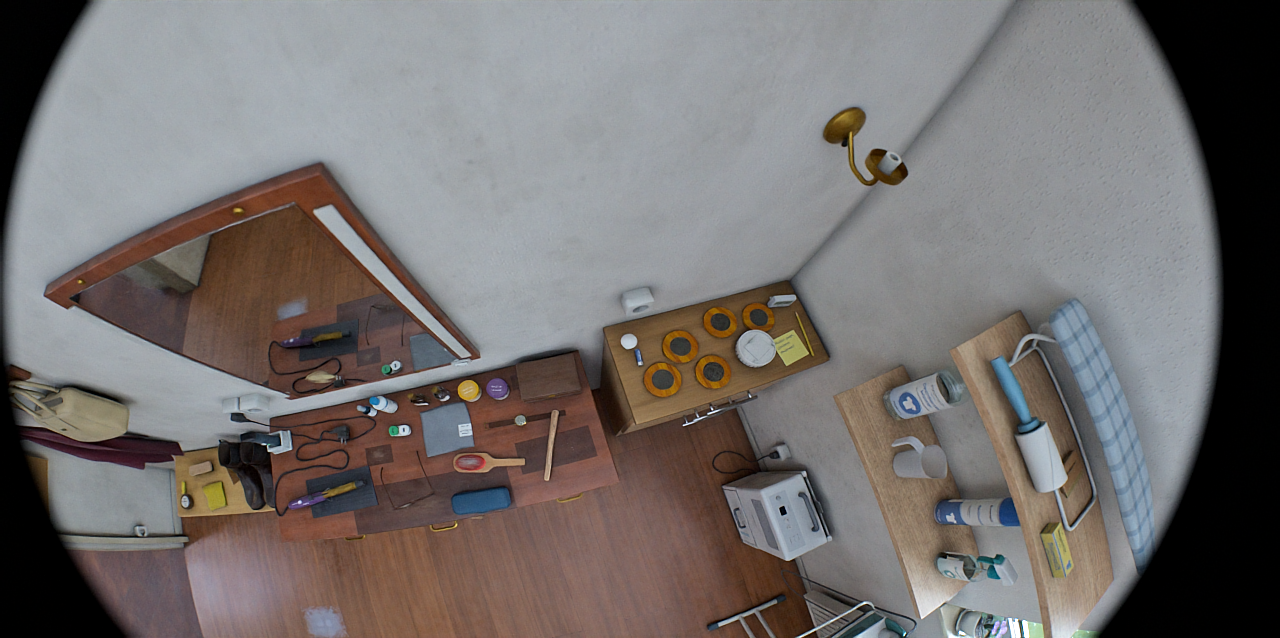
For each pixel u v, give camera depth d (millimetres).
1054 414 414
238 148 298
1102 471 341
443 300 715
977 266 578
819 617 1206
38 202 184
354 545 1464
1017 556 490
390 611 1331
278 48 236
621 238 699
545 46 331
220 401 822
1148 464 257
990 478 585
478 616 1368
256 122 285
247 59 229
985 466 599
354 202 430
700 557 1544
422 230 521
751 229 808
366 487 980
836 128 537
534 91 376
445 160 424
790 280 1215
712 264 919
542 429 1104
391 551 1474
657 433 1816
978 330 600
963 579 514
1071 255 393
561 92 387
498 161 452
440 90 340
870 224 827
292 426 1026
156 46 170
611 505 1650
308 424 1048
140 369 549
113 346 449
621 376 1039
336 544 1453
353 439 1046
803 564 1471
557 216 588
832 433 1154
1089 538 308
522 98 380
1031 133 405
